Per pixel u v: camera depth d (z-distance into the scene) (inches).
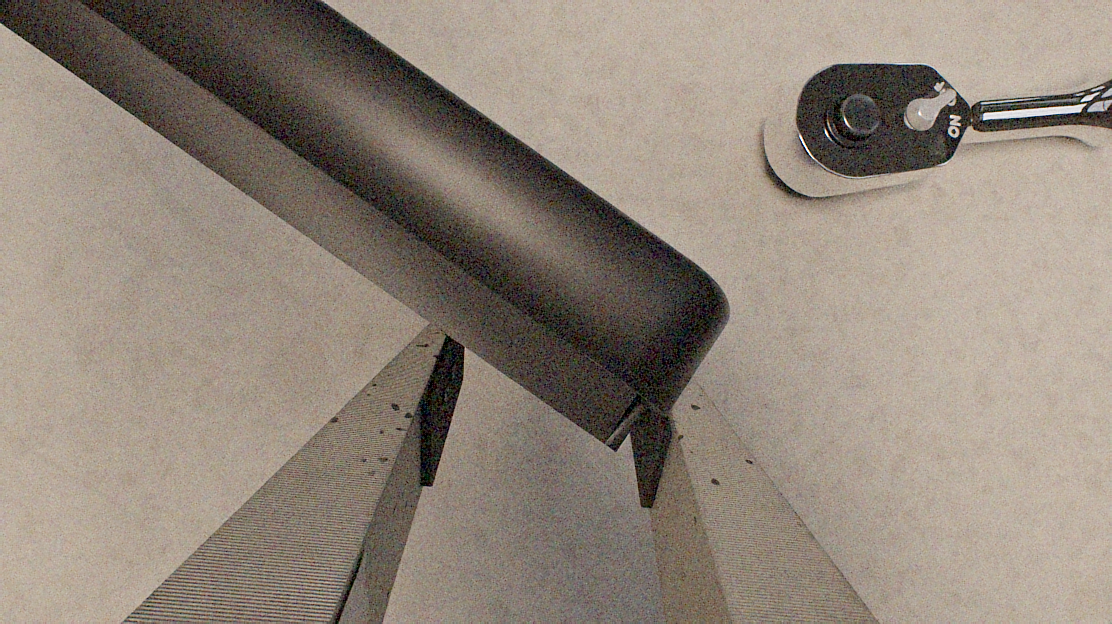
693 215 9.39
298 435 8.75
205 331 8.77
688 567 2.91
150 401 8.65
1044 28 10.03
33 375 8.57
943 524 9.27
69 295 8.69
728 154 9.50
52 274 8.69
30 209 8.74
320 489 2.67
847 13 9.82
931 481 9.31
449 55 9.33
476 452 8.89
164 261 8.81
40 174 8.79
